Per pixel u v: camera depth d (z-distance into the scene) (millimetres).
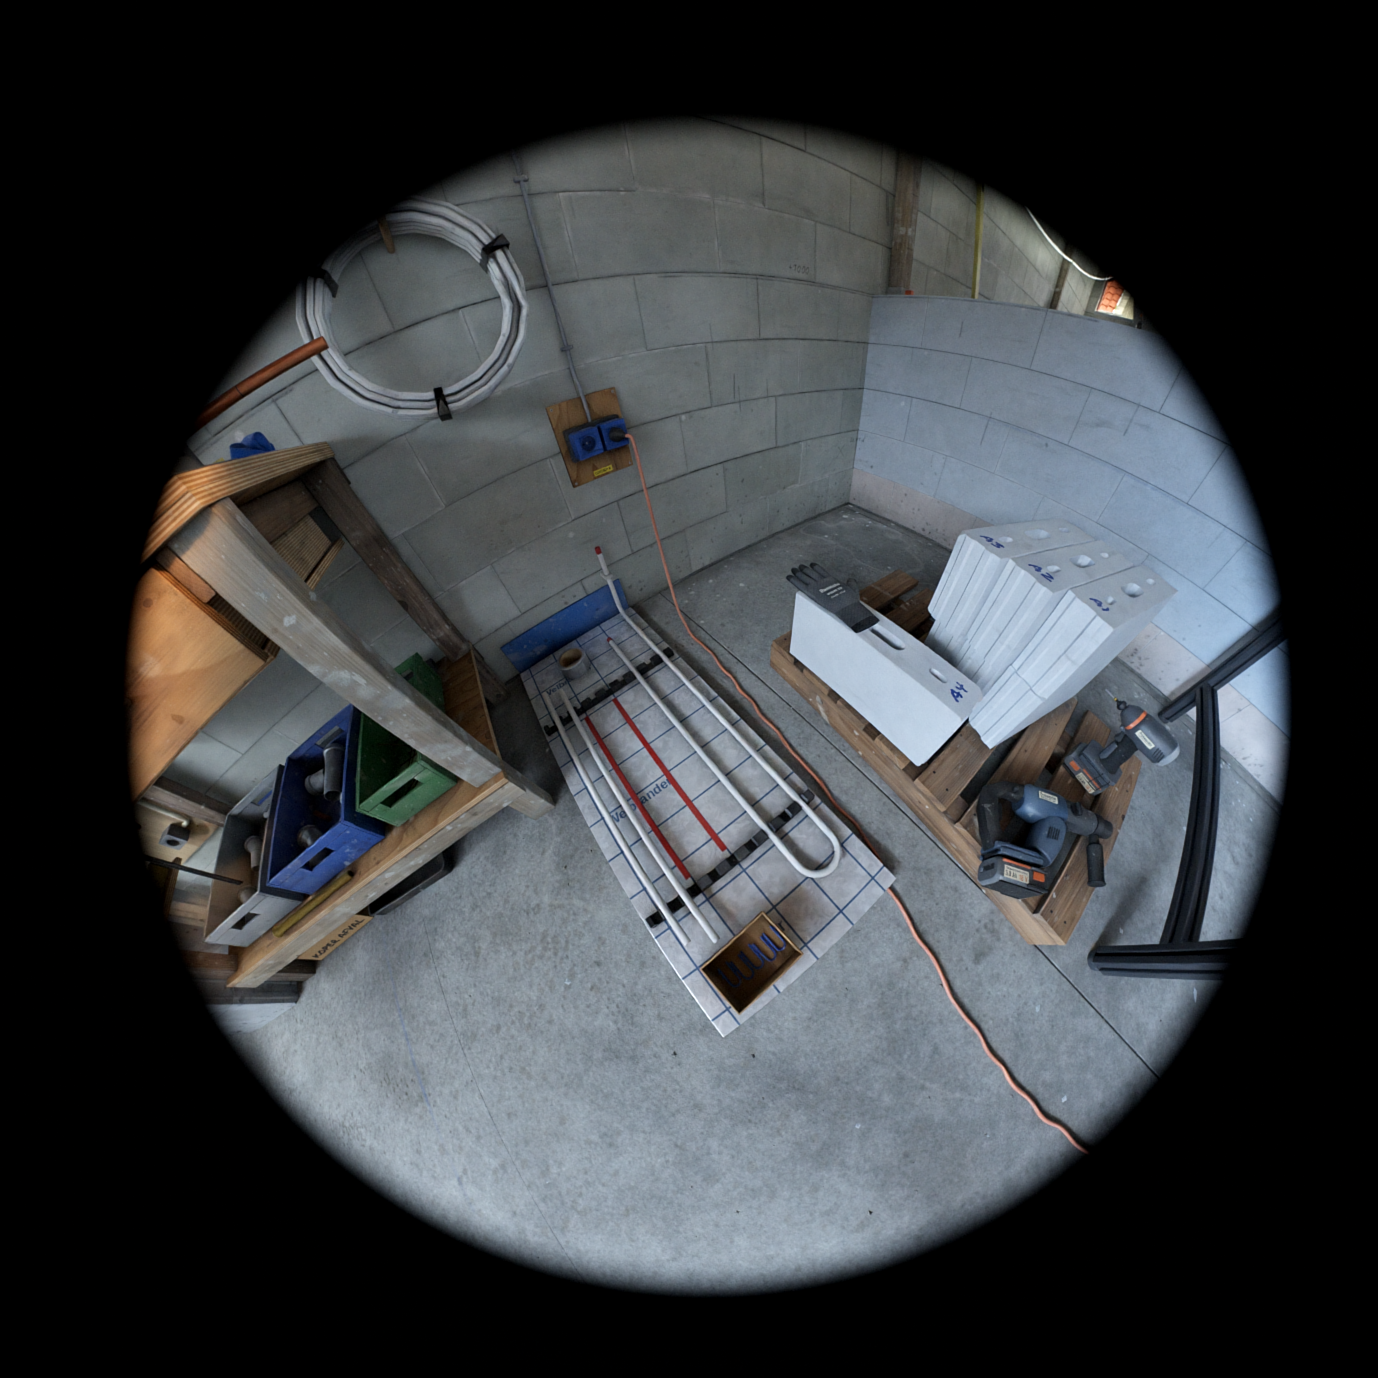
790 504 1385
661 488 994
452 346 426
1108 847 460
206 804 455
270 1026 415
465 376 484
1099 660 458
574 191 306
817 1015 501
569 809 813
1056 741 624
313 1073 371
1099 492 659
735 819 730
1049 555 436
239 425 249
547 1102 422
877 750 728
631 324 592
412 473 546
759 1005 507
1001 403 756
